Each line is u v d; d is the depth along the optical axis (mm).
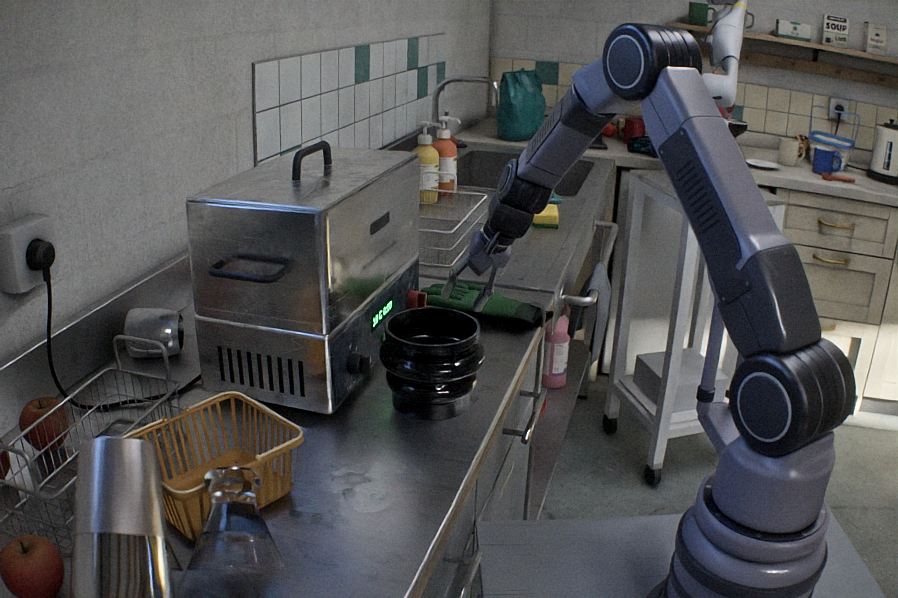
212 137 1348
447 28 2614
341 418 993
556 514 2249
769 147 3034
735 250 667
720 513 702
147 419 942
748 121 3029
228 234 914
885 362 2640
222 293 948
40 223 897
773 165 2625
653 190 2218
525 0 3111
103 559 508
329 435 954
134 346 1085
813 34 2814
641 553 975
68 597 645
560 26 3114
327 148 1070
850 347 2671
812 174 2606
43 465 843
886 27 2602
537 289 1440
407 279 1187
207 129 1327
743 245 662
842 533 991
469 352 976
